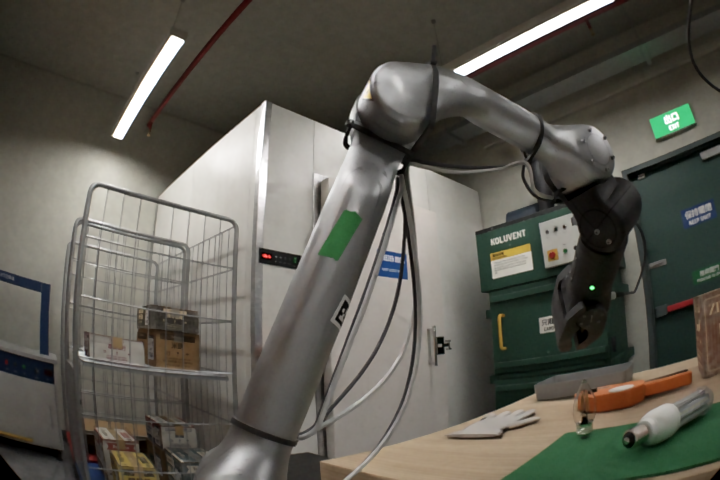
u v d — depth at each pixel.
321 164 2.437
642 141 2.633
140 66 3.169
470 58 2.528
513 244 2.593
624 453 0.303
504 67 3.461
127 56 3.022
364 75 3.553
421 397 2.256
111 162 3.292
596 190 0.398
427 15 2.897
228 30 2.924
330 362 1.927
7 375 1.563
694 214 2.256
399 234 2.593
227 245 2.189
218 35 2.374
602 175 0.393
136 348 1.517
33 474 1.159
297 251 2.119
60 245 2.712
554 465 0.343
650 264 2.437
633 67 2.785
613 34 2.952
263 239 1.996
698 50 2.291
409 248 0.400
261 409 0.233
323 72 3.490
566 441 0.428
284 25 2.936
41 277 2.490
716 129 2.154
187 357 1.840
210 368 2.038
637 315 2.332
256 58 3.259
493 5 2.780
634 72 2.773
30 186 2.627
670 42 2.269
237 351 1.863
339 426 1.803
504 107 0.402
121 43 2.864
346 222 0.302
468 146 3.881
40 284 2.172
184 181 3.023
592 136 0.408
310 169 2.364
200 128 4.113
